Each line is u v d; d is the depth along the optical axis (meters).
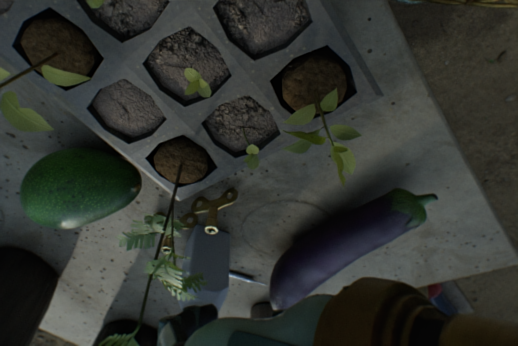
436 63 1.008
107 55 0.156
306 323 0.103
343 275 0.348
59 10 0.145
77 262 0.362
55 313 0.433
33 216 0.207
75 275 0.378
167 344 0.135
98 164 0.223
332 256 0.265
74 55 0.153
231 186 0.279
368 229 0.247
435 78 1.037
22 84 0.230
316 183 0.271
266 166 0.263
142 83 0.164
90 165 0.220
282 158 0.257
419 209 0.231
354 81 0.157
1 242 0.345
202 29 0.146
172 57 0.158
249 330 0.113
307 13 0.145
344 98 0.166
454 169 0.253
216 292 0.258
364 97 0.162
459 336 0.071
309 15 0.143
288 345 0.100
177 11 0.142
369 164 0.256
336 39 0.145
